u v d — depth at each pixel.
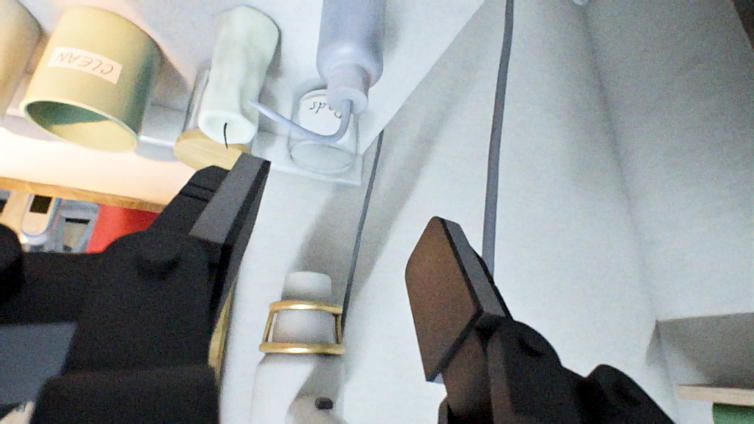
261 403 0.323
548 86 0.872
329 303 0.367
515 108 0.787
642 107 0.878
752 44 0.390
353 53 0.258
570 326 0.657
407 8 0.321
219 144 0.347
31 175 0.383
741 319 0.648
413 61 0.379
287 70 0.393
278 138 0.505
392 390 0.480
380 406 0.467
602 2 1.032
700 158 0.748
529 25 0.923
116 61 0.318
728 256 0.680
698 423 0.679
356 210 0.541
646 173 0.844
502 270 0.628
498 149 0.197
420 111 0.661
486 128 0.725
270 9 0.323
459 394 0.068
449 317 0.076
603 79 0.990
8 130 0.386
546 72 0.887
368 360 0.479
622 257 0.789
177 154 0.365
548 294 0.658
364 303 0.502
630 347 0.710
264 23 0.323
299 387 0.322
